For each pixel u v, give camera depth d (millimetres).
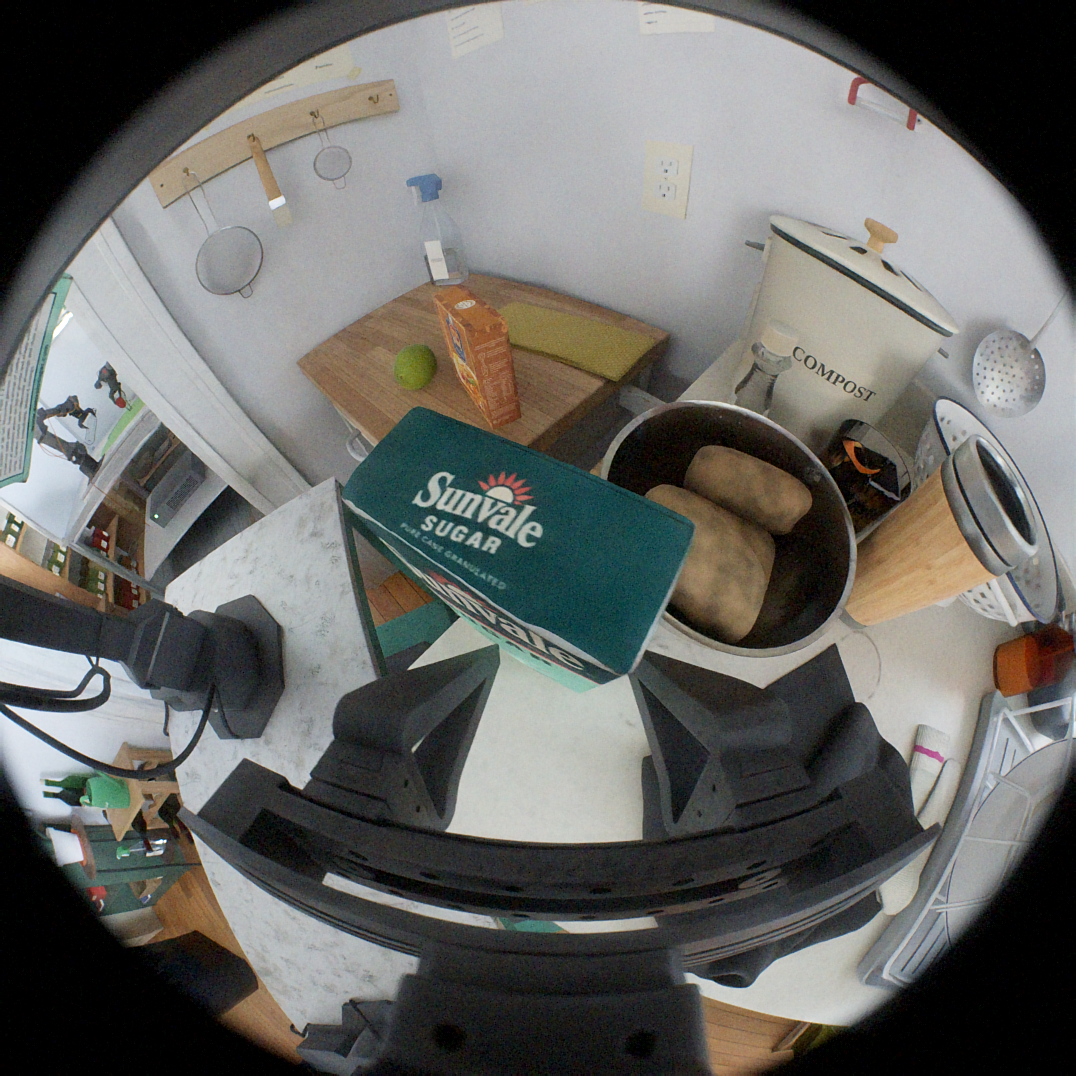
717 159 217
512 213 484
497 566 71
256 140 171
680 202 299
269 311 446
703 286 390
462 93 267
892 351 142
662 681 92
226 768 265
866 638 200
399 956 162
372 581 1199
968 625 174
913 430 262
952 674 159
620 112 221
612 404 521
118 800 292
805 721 179
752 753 55
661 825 155
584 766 190
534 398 398
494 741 202
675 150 235
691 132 202
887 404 189
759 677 204
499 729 206
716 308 403
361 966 145
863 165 104
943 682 159
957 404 168
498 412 358
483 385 319
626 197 343
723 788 51
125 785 353
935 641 180
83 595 710
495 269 641
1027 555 52
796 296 179
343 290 539
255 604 369
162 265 216
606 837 164
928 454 169
